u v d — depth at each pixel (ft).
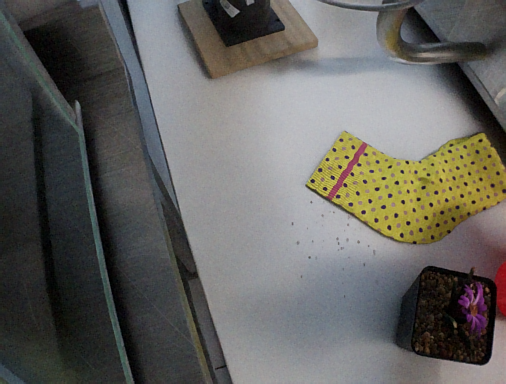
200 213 1.209
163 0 1.633
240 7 1.331
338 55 1.477
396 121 1.346
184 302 1.135
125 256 1.152
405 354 1.023
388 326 1.058
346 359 1.023
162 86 1.419
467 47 1.173
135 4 1.629
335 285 1.112
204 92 1.403
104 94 1.411
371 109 1.368
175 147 1.307
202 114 1.362
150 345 1.044
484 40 1.194
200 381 1.004
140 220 1.200
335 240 1.168
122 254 1.155
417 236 1.154
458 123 1.345
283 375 1.009
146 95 3.359
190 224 1.194
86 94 1.414
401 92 1.402
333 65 1.455
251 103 1.379
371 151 1.284
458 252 1.144
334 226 1.187
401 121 1.347
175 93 1.403
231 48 1.437
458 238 1.163
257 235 1.178
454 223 1.177
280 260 1.145
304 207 1.214
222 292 1.107
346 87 1.409
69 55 1.308
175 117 1.359
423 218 1.174
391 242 1.163
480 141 1.265
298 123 1.342
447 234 1.166
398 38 0.994
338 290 1.106
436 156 1.267
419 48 1.105
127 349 1.038
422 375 0.993
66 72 1.373
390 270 1.127
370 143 1.308
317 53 1.481
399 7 0.760
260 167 1.273
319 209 1.210
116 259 1.148
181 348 1.041
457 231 1.173
